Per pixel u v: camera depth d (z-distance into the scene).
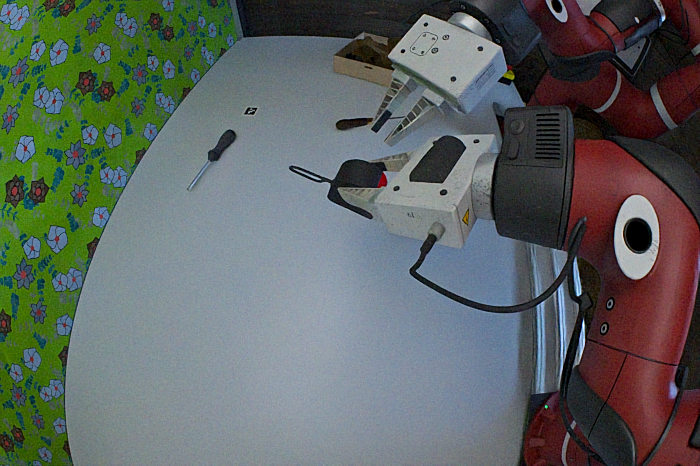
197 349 0.426
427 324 0.464
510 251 0.533
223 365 0.418
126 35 0.391
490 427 0.377
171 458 0.324
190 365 0.412
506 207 0.152
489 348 0.444
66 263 0.397
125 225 0.529
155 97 0.603
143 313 0.445
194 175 0.594
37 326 0.284
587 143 0.113
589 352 0.103
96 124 0.421
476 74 0.197
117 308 0.443
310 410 0.394
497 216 0.161
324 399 0.404
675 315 0.050
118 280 0.469
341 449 0.366
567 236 0.127
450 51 0.212
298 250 0.519
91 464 0.251
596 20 0.147
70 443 0.256
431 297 0.487
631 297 0.081
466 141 0.219
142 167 0.607
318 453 0.361
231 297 0.473
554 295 0.482
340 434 0.378
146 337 0.425
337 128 0.655
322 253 0.518
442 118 0.711
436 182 0.192
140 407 0.361
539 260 0.526
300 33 1.644
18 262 0.239
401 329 0.460
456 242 0.183
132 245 0.507
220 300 0.469
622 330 0.081
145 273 0.482
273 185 0.584
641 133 0.293
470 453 0.356
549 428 0.318
